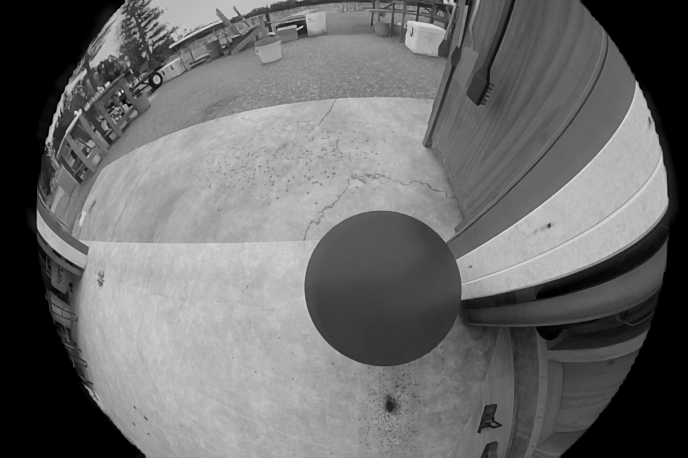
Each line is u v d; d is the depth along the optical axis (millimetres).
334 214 693
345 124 960
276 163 833
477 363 427
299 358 465
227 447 273
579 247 138
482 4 251
